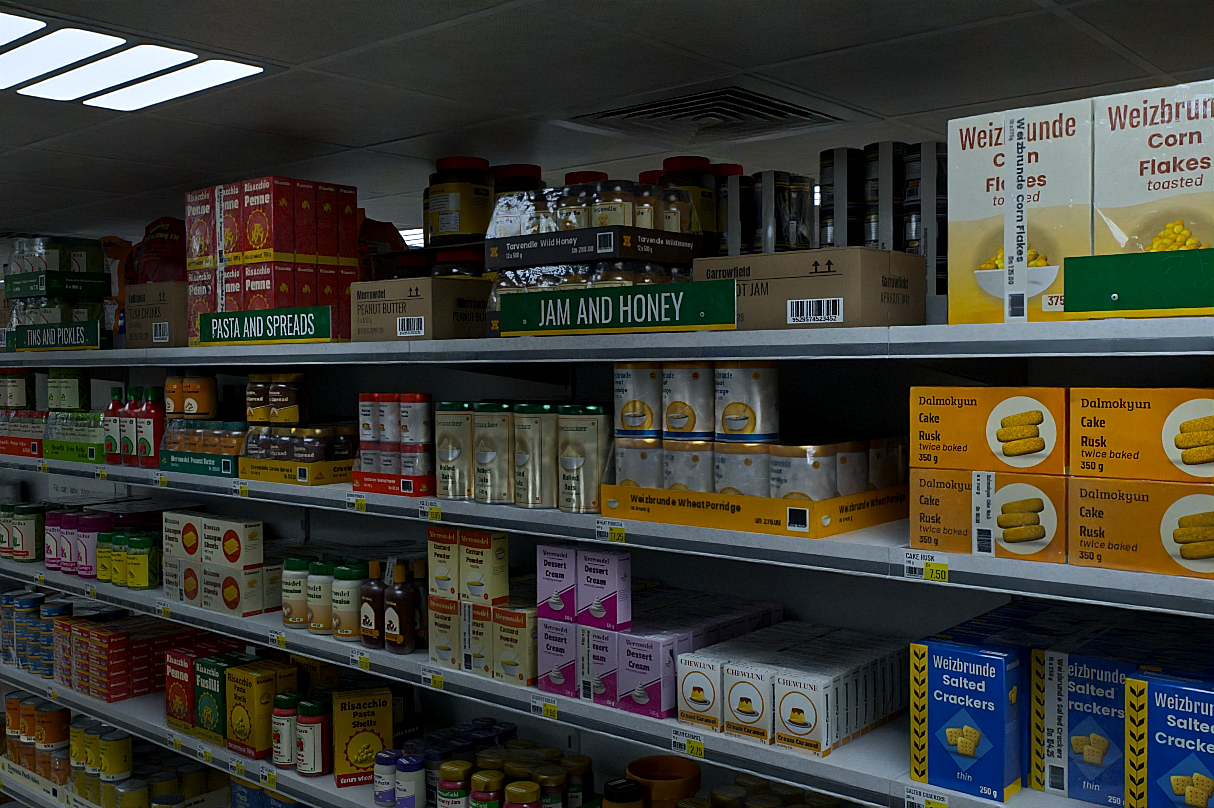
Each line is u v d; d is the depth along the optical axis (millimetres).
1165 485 1372
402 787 2314
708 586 2348
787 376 2213
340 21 1909
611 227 1952
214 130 2783
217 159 3174
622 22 1932
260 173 3417
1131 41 2077
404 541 2790
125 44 2008
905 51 2130
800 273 1810
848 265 1757
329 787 2473
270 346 2527
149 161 3196
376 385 3019
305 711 2530
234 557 2685
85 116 2617
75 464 3141
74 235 4908
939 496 1556
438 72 2249
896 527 1788
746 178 2588
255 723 2632
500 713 2753
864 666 1790
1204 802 1354
